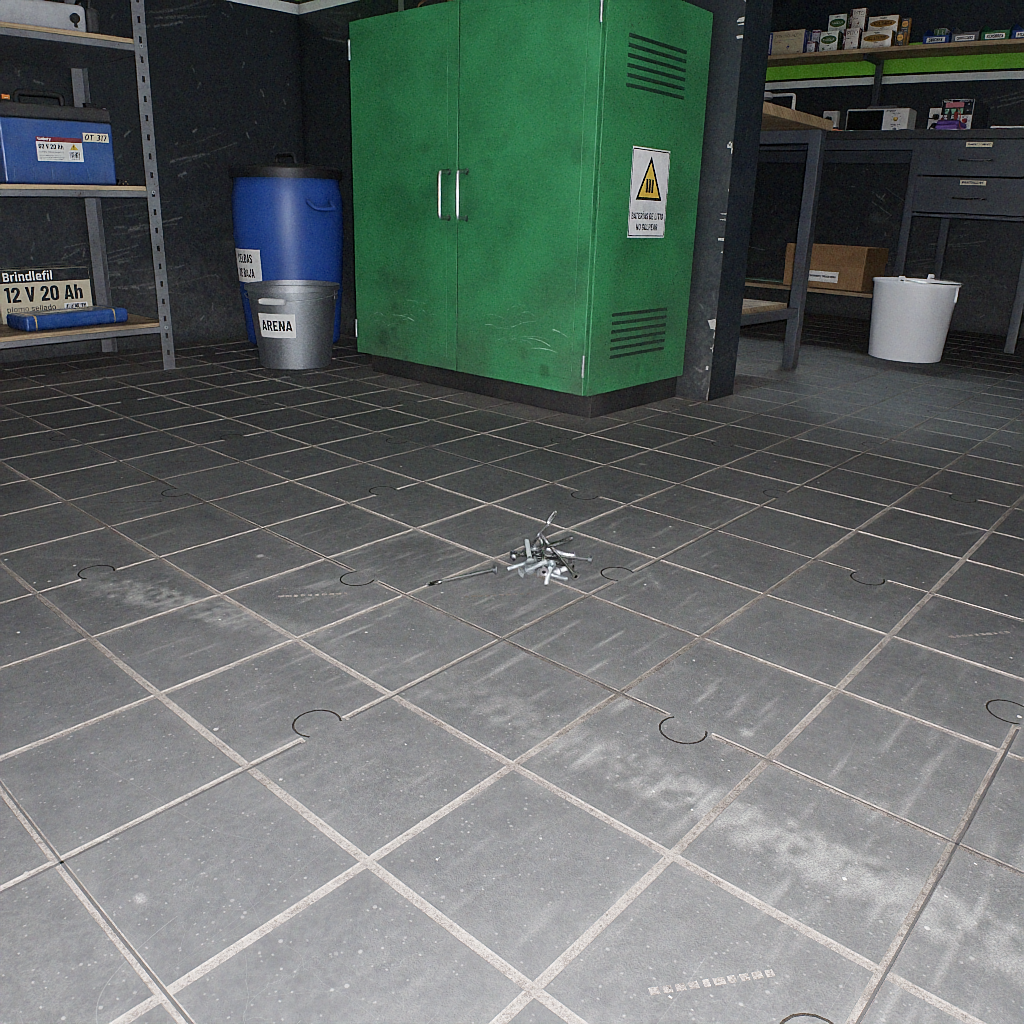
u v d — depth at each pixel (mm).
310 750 760
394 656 926
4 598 1026
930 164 3355
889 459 1754
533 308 1988
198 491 1433
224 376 2393
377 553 1199
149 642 936
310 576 1118
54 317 2246
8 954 534
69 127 2141
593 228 1834
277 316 2433
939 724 824
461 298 2139
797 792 721
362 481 1510
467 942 564
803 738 798
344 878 616
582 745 780
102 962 533
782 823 683
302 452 1676
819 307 4490
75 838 640
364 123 2222
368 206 2289
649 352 2122
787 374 2682
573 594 1089
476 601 1062
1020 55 3591
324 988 523
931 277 3133
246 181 2703
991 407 2307
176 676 871
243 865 622
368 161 2246
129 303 2788
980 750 783
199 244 2921
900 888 616
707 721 822
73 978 520
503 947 559
